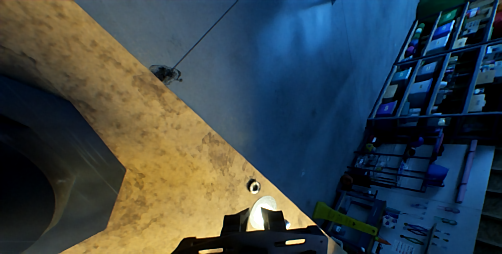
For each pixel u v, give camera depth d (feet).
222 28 3.403
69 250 0.649
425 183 8.693
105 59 0.601
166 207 0.867
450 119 9.960
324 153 7.966
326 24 5.789
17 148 0.386
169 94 0.762
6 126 0.416
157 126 0.758
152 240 0.855
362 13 7.434
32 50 0.495
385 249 8.686
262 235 0.478
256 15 3.865
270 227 0.573
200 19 3.094
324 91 6.695
